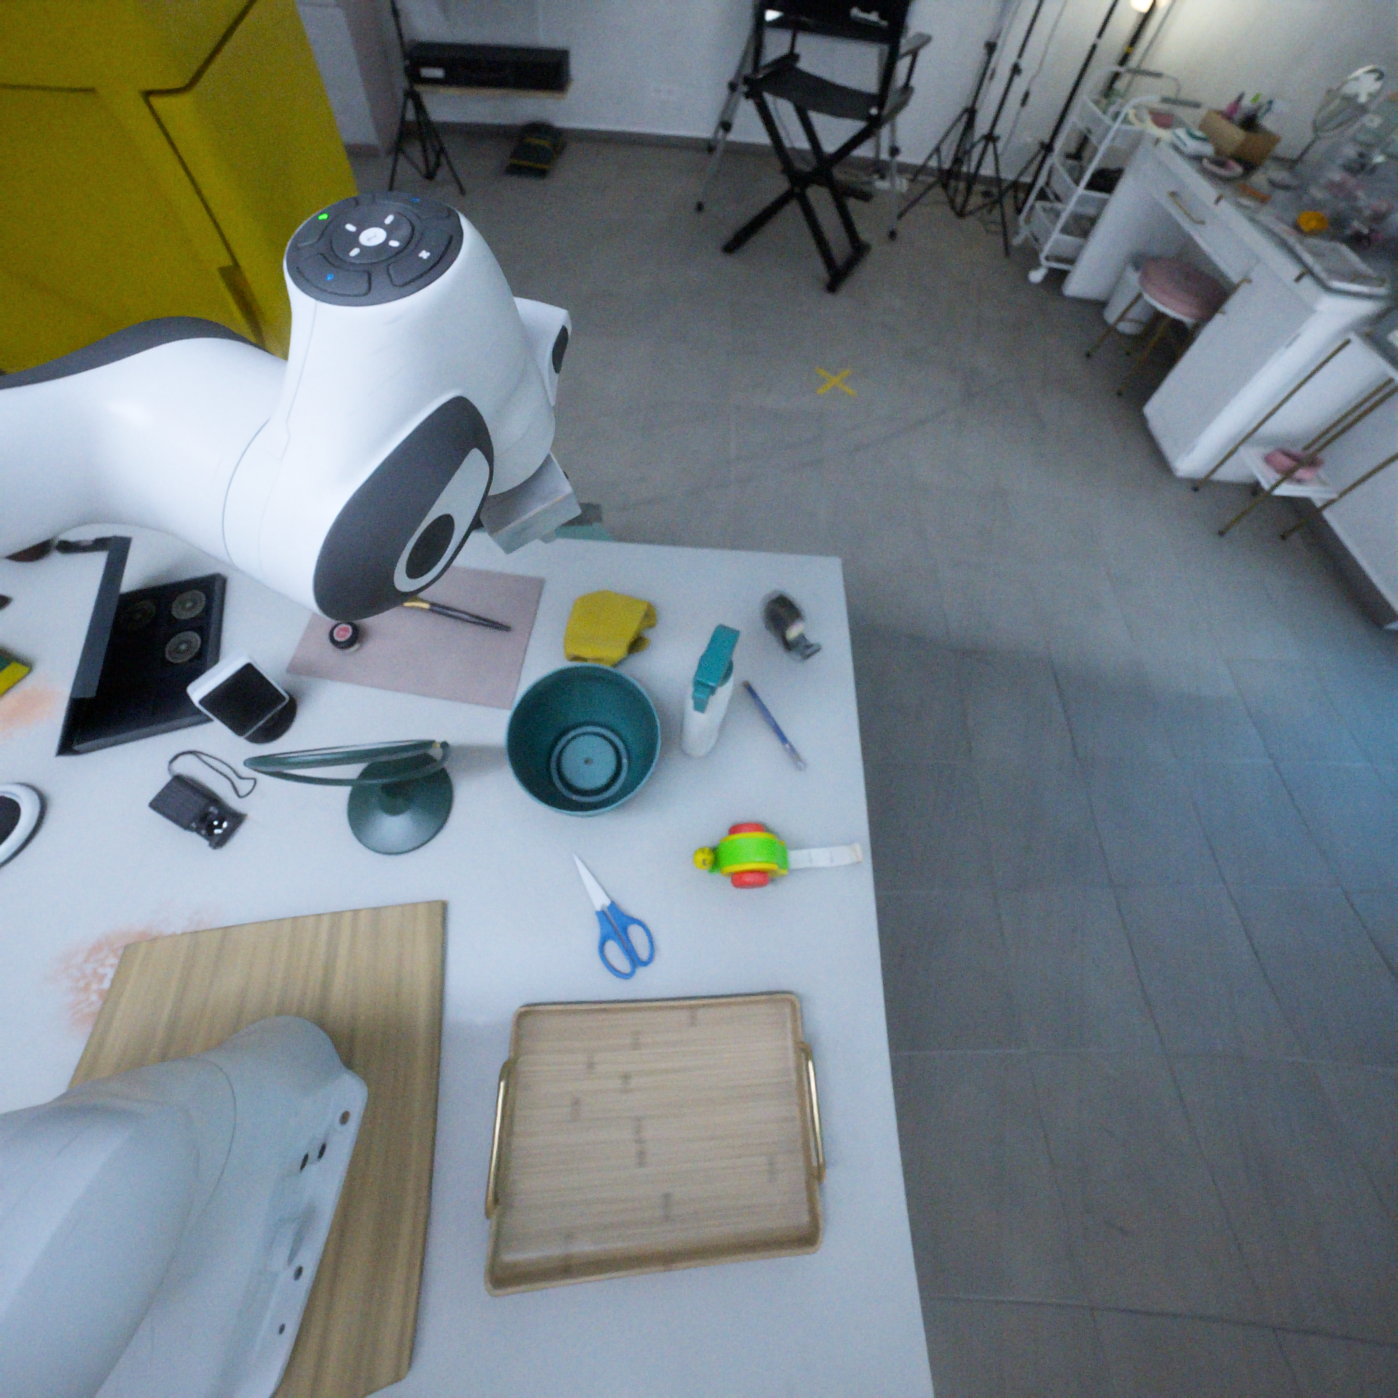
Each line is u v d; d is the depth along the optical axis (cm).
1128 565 198.2
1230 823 149.9
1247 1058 121.6
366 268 22.9
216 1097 41.6
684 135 347.7
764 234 299.3
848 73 319.8
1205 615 188.7
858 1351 48.3
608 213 299.5
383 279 22.8
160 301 108.4
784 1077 57.4
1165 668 176.0
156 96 85.6
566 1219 50.5
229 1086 43.2
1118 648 179.0
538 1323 47.6
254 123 107.0
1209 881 141.2
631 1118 54.6
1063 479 218.9
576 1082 55.9
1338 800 155.8
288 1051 50.9
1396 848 149.8
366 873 65.2
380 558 25.0
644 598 89.4
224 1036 54.9
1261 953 132.9
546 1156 52.6
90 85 82.8
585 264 271.1
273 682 69.7
